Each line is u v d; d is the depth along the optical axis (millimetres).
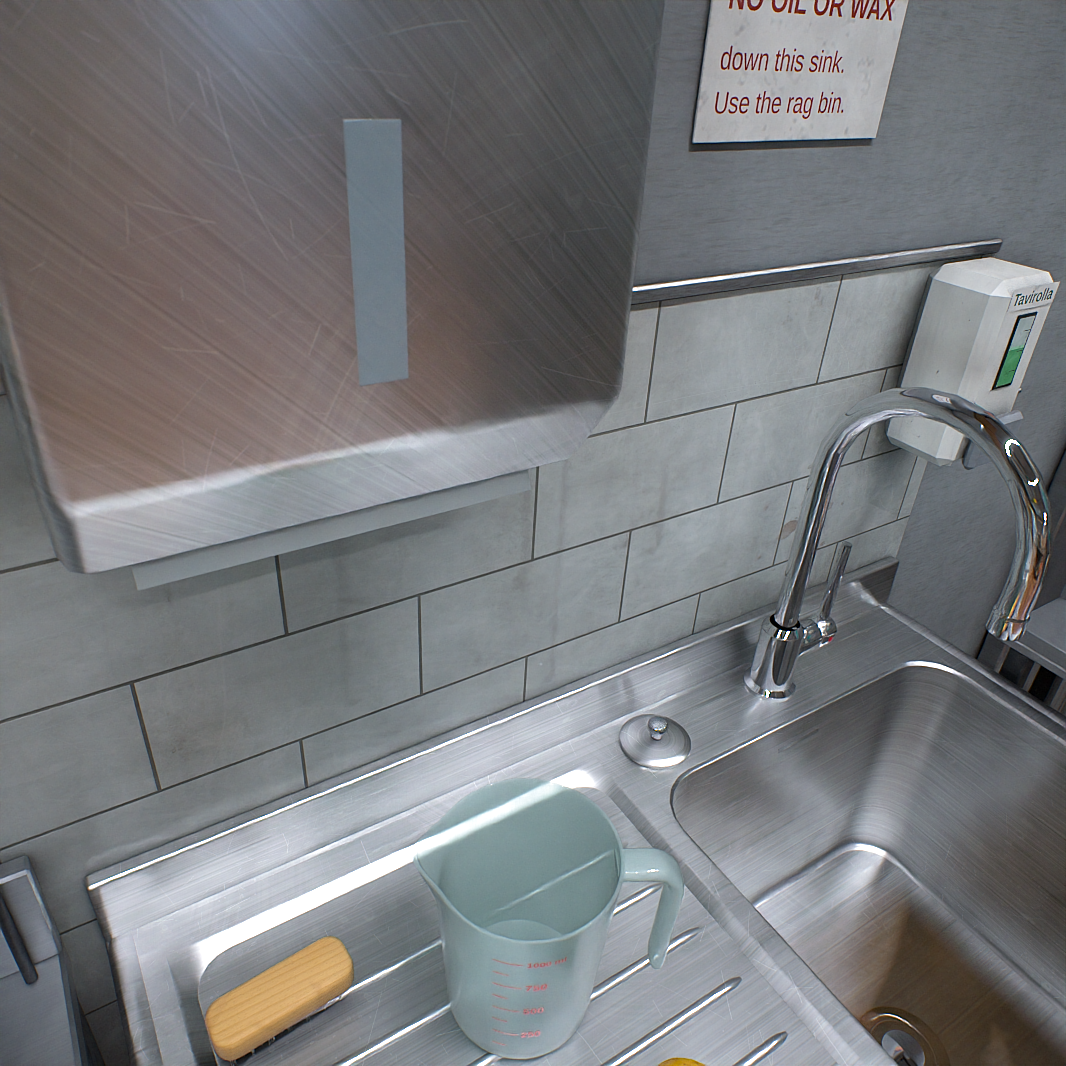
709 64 546
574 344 428
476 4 325
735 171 603
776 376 729
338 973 562
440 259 367
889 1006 877
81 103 273
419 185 346
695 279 625
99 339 309
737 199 617
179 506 364
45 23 259
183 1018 561
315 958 570
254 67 295
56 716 515
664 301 621
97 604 495
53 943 575
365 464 403
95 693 522
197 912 626
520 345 411
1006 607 618
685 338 650
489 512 626
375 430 389
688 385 676
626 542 726
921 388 643
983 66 691
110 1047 677
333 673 618
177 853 600
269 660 581
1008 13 677
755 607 889
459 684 697
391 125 328
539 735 765
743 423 735
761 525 823
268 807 637
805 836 974
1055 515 1148
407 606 626
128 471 337
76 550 364
